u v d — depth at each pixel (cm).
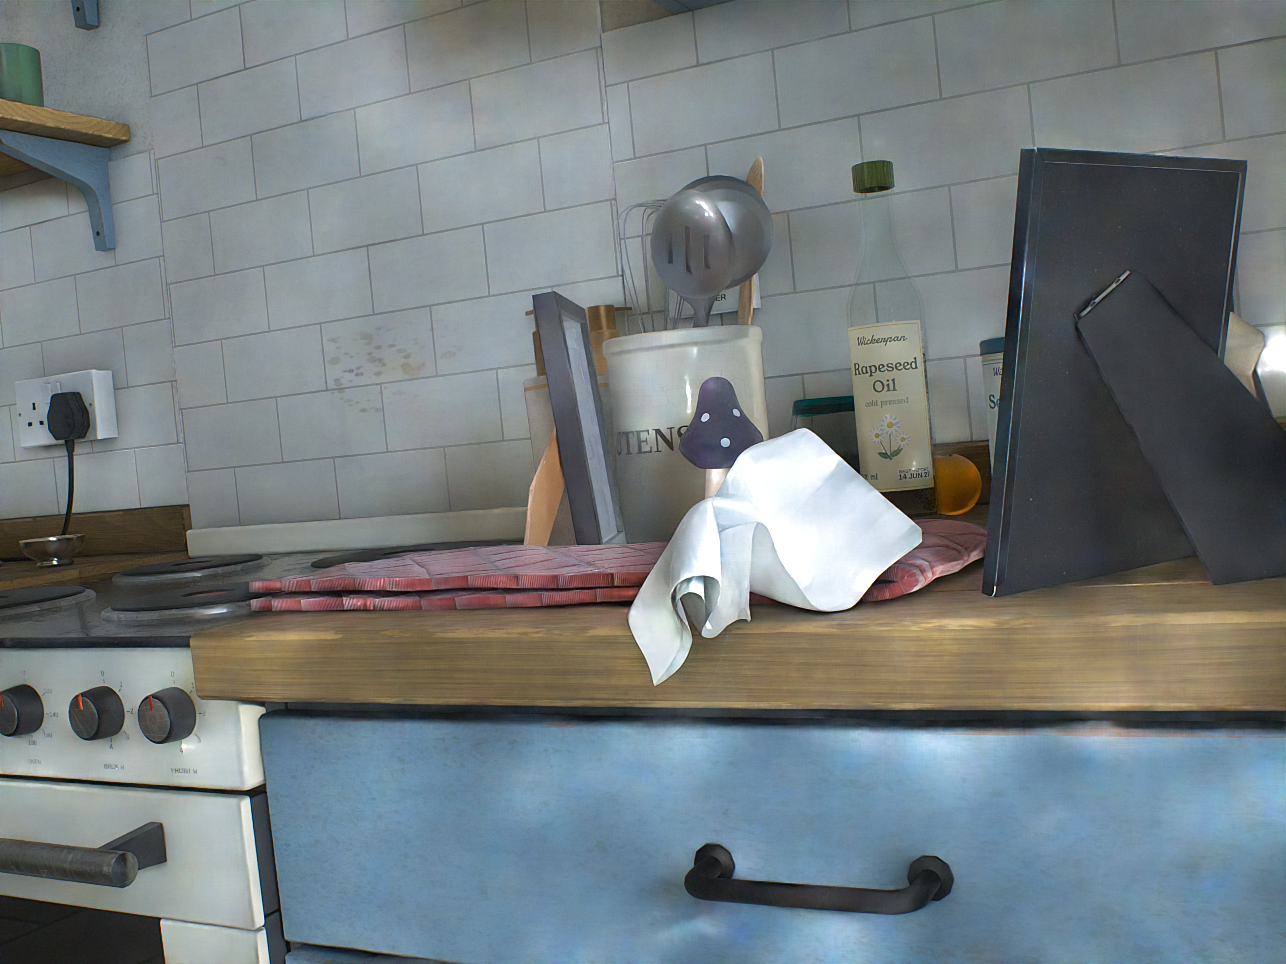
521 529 135.0
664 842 67.2
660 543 86.2
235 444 155.6
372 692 70.5
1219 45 105.1
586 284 132.9
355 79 143.7
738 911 65.7
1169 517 66.7
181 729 81.6
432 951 74.5
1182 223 62.3
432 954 74.6
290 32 147.3
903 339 101.8
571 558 80.3
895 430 102.0
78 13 160.0
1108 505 63.9
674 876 67.1
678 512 102.8
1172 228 62.0
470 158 137.9
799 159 121.9
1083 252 59.1
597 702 64.4
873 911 58.3
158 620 92.2
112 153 162.3
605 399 112.9
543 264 134.9
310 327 149.1
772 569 60.5
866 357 102.7
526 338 136.5
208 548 154.7
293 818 78.5
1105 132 109.6
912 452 102.1
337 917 77.5
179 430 159.5
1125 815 56.9
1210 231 63.5
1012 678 55.1
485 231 137.7
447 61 138.2
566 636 64.7
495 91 135.9
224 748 81.8
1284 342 104.8
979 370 116.0
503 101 135.5
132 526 163.0
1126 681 53.1
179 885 84.1
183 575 129.3
